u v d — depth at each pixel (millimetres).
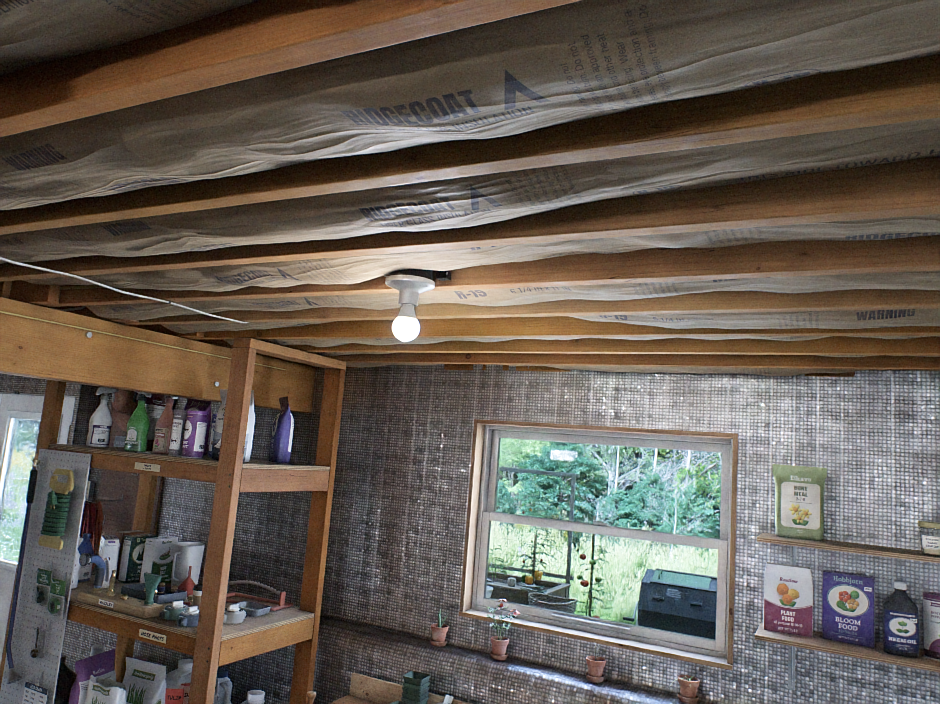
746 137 795
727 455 2746
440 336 2337
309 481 3007
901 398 2415
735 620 2535
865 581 2273
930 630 2159
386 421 3356
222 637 2582
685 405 2739
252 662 3288
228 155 961
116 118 916
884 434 2420
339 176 1030
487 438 3181
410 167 974
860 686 2338
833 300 1534
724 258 1356
